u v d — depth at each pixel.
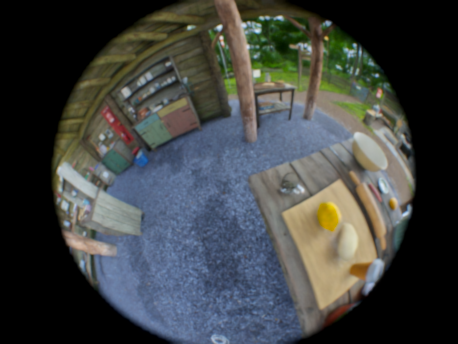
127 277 0.626
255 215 1.025
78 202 0.451
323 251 0.203
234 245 0.894
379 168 0.190
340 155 0.392
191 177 1.499
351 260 0.138
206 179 1.416
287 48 6.309
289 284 0.200
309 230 0.256
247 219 1.018
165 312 0.387
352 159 0.358
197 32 0.725
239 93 1.041
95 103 0.727
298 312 0.112
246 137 1.611
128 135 1.922
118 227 0.734
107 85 0.683
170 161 1.853
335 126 1.553
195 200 1.281
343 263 0.148
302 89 3.193
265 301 0.496
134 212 1.093
